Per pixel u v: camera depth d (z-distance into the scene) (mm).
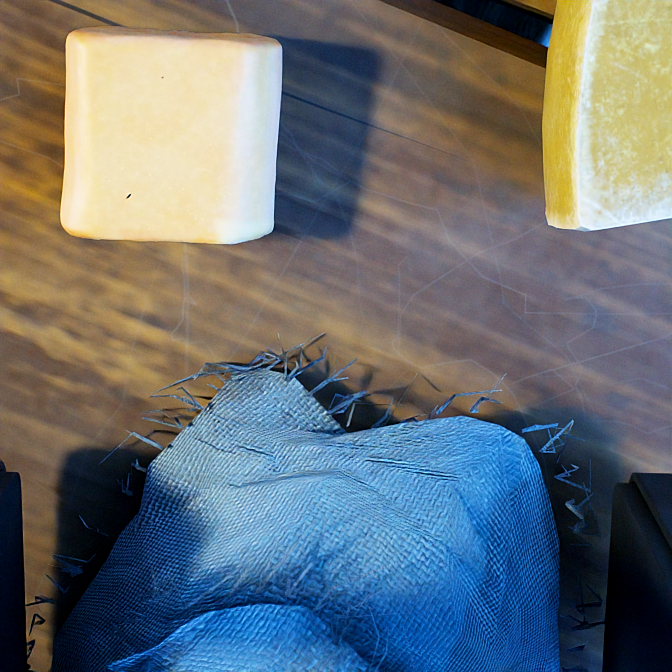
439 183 184
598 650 195
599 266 185
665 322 186
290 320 189
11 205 188
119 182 171
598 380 188
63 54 184
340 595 167
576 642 195
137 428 193
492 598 172
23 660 188
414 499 171
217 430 184
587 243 185
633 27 151
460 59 181
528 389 189
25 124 186
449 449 175
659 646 156
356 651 167
